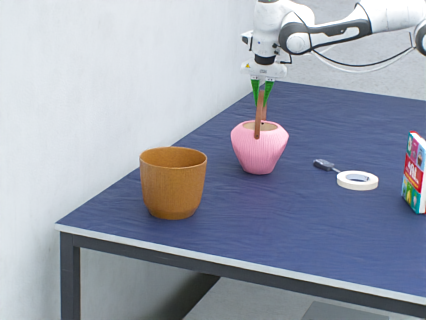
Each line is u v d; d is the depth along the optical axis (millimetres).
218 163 3198
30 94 2598
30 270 2746
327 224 2739
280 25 2860
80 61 2833
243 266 2487
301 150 3367
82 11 2798
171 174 2645
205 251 2528
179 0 3460
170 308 3860
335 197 2946
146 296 3601
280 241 2611
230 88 4133
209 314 3632
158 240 2582
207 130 3542
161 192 2672
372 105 3970
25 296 2742
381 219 2793
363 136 3555
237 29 4100
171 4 3398
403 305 2368
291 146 3405
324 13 4254
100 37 2929
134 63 3186
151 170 2661
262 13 2827
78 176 2934
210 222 2716
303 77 4374
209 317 3609
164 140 3531
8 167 2550
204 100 3858
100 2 2894
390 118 3798
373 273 2446
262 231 2671
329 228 2712
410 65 4187
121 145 3189
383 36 4192
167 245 2554
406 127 3690
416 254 2569
